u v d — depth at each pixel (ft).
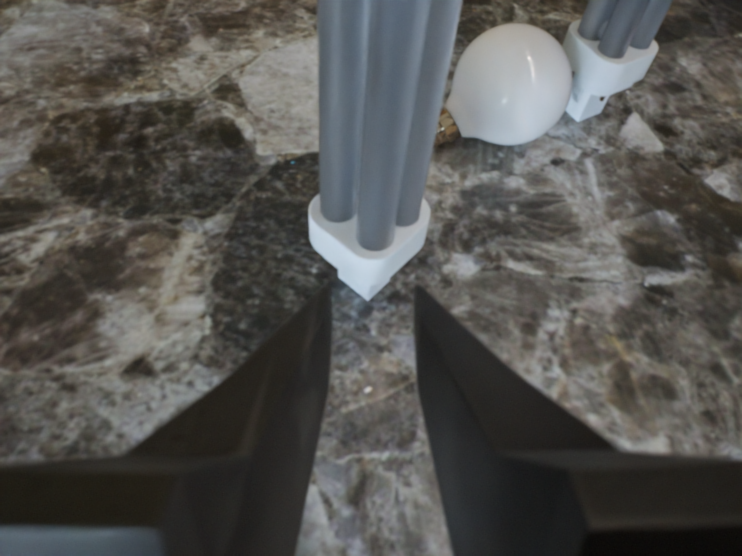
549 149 0.903
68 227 0.762
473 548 0.282
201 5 1.048
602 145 0.917
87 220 0.770
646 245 0.812
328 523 0.586
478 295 0.748
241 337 0.693
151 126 0.873
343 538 0.580
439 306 0.375
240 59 0.971
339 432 0.638
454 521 0.317
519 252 0.790
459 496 0.302
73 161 0.825
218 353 0.680
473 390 0.281
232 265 0.747
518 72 0.763
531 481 0.199
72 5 1.026
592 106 0.926
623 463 0.181
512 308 0.741
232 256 0.755
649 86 1.009
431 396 0.349
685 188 0.879
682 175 0.893
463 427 0.282
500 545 0.239
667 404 0.682
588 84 0.860
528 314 0.737
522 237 0.804
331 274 0.750
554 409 0.266
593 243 0.807
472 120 0.822
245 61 0.969
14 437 0.610
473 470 0.271
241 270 0.744
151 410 0.637
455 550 0.321
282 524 0.294
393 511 0.597
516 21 1.087
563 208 0.839
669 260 0.800
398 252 0.613
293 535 0.319
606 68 0.816
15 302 0.697
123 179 0.813
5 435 0.610
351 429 0.641
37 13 1.008
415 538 0.584
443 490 0.338
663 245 0.814
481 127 0.823
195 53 0.973
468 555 0.293
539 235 0.808
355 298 0.733
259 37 1.007
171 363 0.669
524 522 0.209
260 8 1.054
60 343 0.672
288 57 0.982
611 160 0.900
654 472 0.168
